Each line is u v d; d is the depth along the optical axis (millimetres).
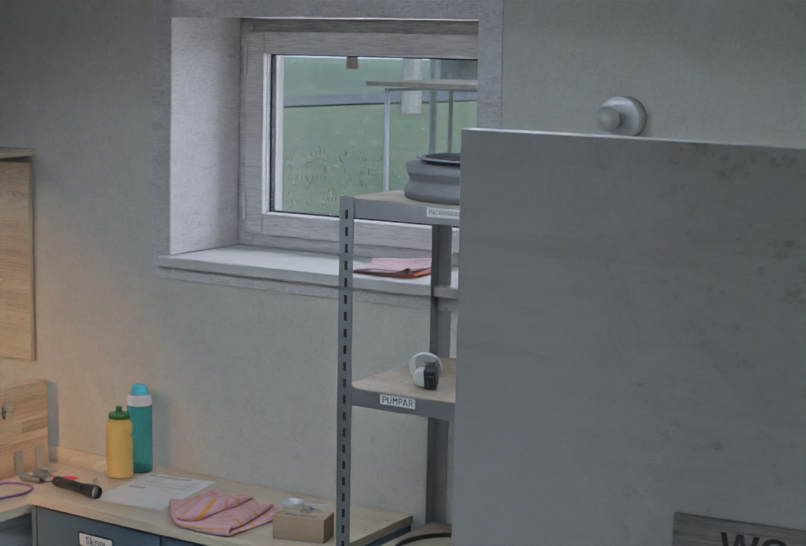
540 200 2125
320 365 4317
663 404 2075
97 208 4657
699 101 3692
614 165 2070
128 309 4639
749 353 2011
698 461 2060
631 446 2103
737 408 2027
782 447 2003
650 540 2105
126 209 4601
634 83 3770
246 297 4417
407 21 4409
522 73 3916
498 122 3960
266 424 4432
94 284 4696
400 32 4425
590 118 3838
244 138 4733
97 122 4621
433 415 3637
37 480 4602
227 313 4456
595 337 2110
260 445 4451
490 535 2220
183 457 4598
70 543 4254
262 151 4681
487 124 3976
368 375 4243
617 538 2128
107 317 4684
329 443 4331
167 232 4528
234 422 4488
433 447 4156
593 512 2140
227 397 4490
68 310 4761
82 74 4631
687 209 2029
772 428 2007
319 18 4558
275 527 3980
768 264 1986
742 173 1988
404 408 3674
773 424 2006
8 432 4638
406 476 4218
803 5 3536
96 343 4718
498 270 2167
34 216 4790
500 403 2189
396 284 4138
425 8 4027
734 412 2029
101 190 4642
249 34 4656
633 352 2087
